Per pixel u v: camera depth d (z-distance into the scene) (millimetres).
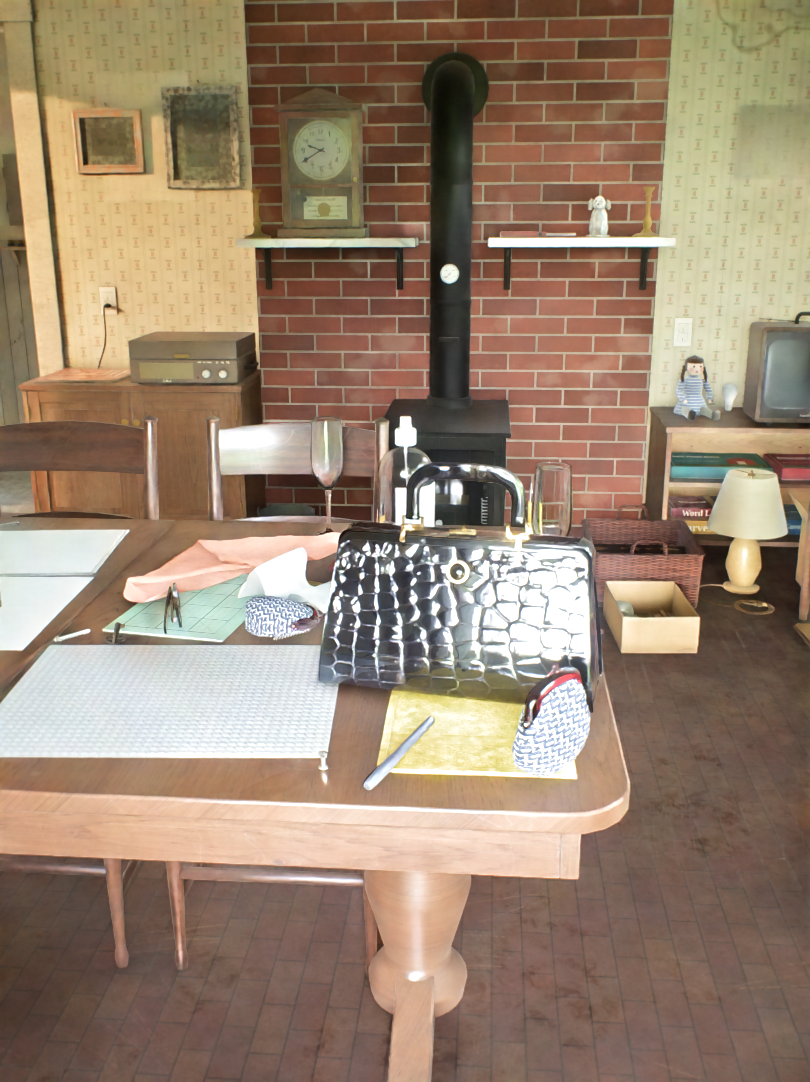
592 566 1219
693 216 4163
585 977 1912
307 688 1308
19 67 4189
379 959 1686
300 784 1087
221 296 4404
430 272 3687
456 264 3623
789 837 2338
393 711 1237
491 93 3769
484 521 3416
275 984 1898
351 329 4052
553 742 1071
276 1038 1774
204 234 4336
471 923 2059
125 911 2099
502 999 1859
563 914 2085
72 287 4444
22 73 4195
